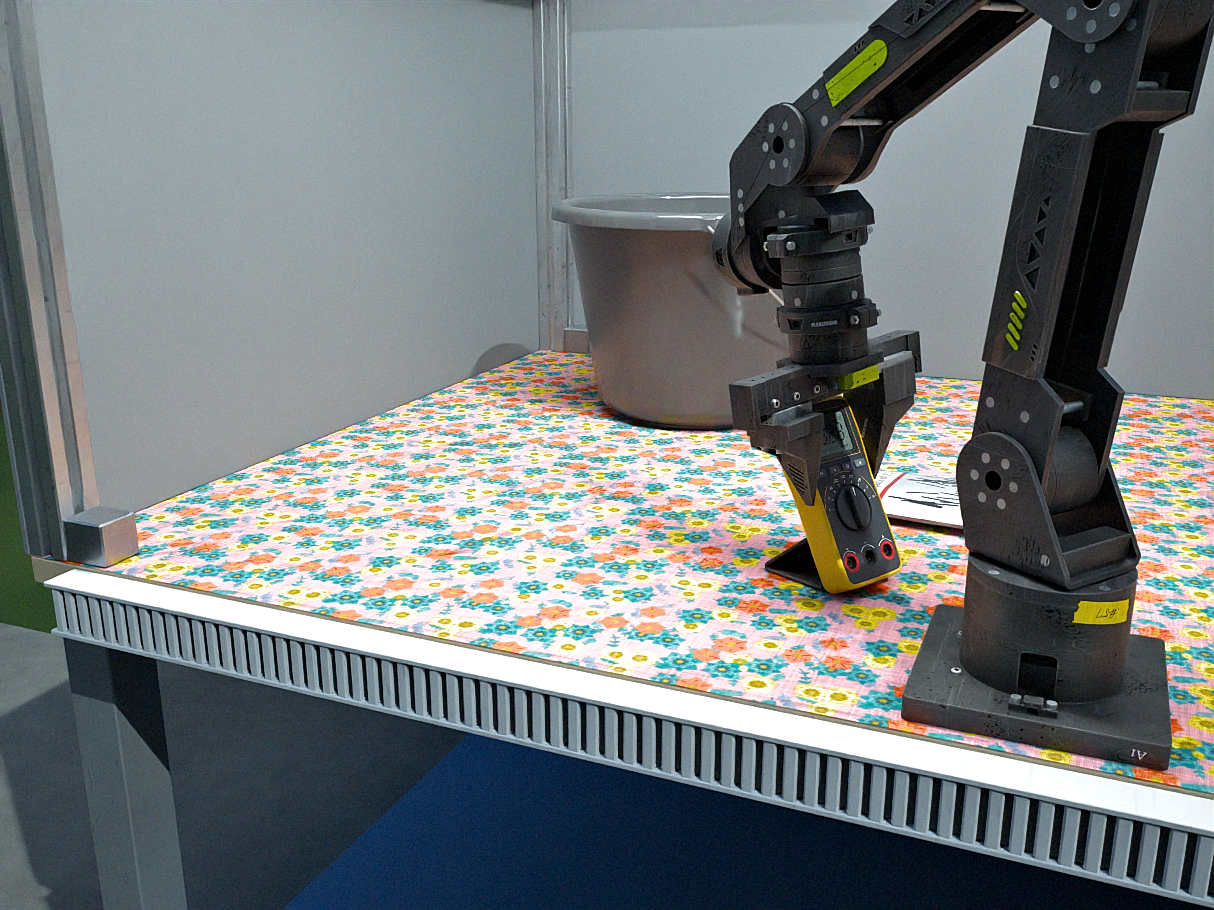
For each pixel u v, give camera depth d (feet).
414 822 4.638
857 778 2.090
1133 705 2.125
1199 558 2.962
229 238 3.561
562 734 2.345
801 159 2.481
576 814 4.688
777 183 2.560
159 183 3.277
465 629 2.564
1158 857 1.914
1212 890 1.891
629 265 3.953
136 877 3.233
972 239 4.804
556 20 5.149
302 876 5.524
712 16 4.997
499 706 2.381
